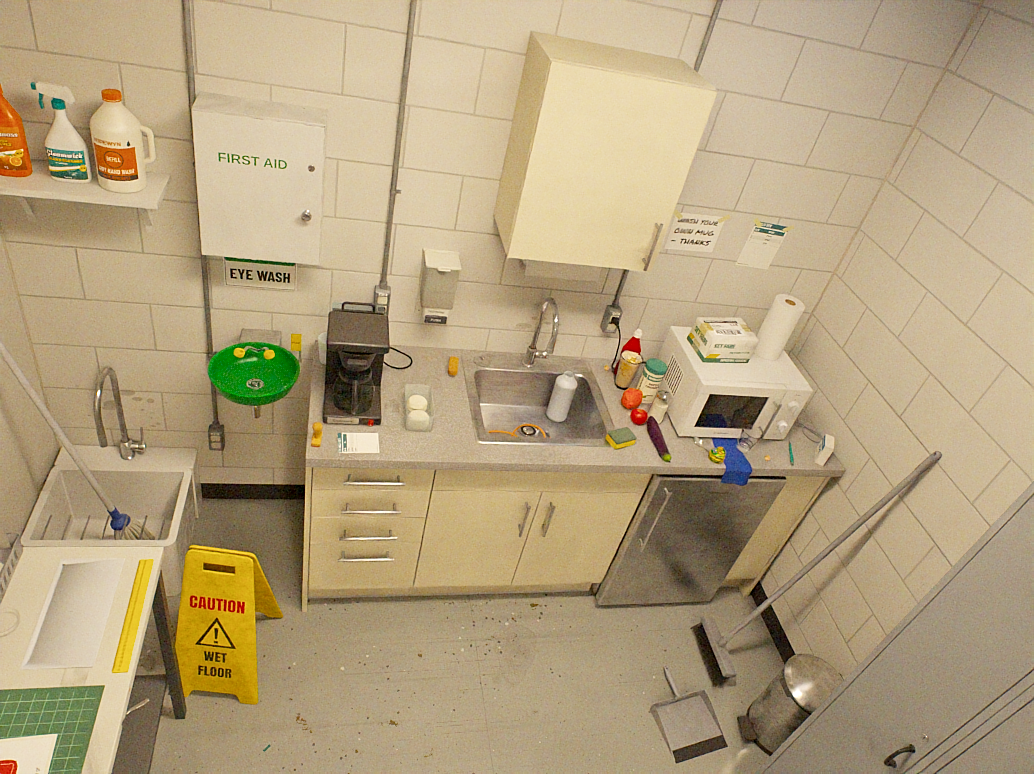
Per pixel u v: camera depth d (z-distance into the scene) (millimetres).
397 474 2372
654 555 2875
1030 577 1532
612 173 2108
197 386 2712
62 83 1966
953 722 1697
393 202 2347
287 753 2374
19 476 2438
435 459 2312
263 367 2538
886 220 2625
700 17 2149
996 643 1601
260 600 2588
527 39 2106
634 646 2980
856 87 2382
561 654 2880
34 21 1859
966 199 2290
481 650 2820
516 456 2403
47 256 2279
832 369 2871
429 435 2393
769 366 2677
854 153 2545
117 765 2019
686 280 2785
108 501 2551
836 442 2827
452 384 2628
